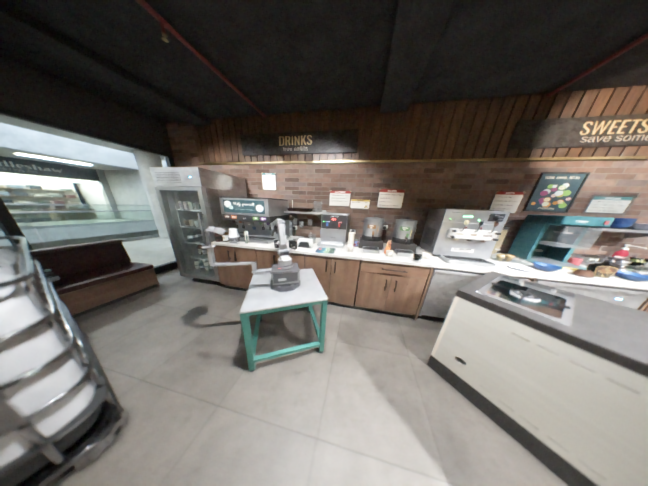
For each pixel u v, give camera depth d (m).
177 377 1.028
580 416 0.631
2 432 0.496
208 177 1.751
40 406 0.566
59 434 0.598
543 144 1.517
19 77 1.326
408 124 1.697
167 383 0.992
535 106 1.461
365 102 1.652
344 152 1.893
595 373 0.593
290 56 1.173
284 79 1.392
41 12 0.955
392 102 1.534
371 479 0.672
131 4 0.897
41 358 0.562
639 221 1.580
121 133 1.904
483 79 1.306
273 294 1.088
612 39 0.974
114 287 1.701
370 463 0.714
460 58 1.135
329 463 0.710
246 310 0.915
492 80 1.312
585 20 0.885
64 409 0.619
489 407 0.882
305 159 2.047
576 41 0.993
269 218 1.798
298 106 1.766
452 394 0.996
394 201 1.966
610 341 0.600
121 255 1.955
